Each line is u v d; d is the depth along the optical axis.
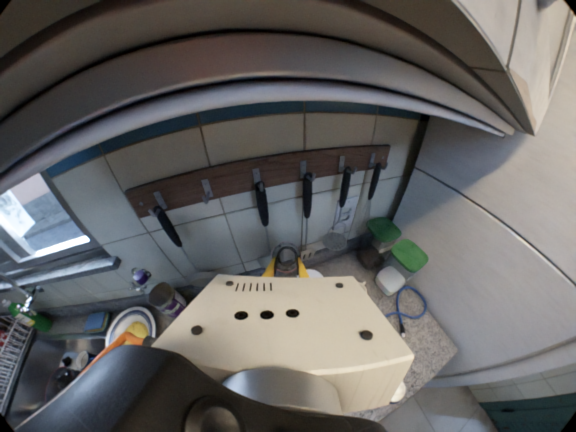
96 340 0.333
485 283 0.261
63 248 0.260
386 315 0.436
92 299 0.368
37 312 0.266
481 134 0.225
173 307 0.374
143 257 0.359
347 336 0.067
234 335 0.068
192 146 0.264
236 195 0.357
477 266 0.284
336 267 0.609
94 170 0.206
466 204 0.301
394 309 0.454
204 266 0.454
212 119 0.250
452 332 0.346
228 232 0.410
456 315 0.339
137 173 0.248
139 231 0.315
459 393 0.538
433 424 0.450
